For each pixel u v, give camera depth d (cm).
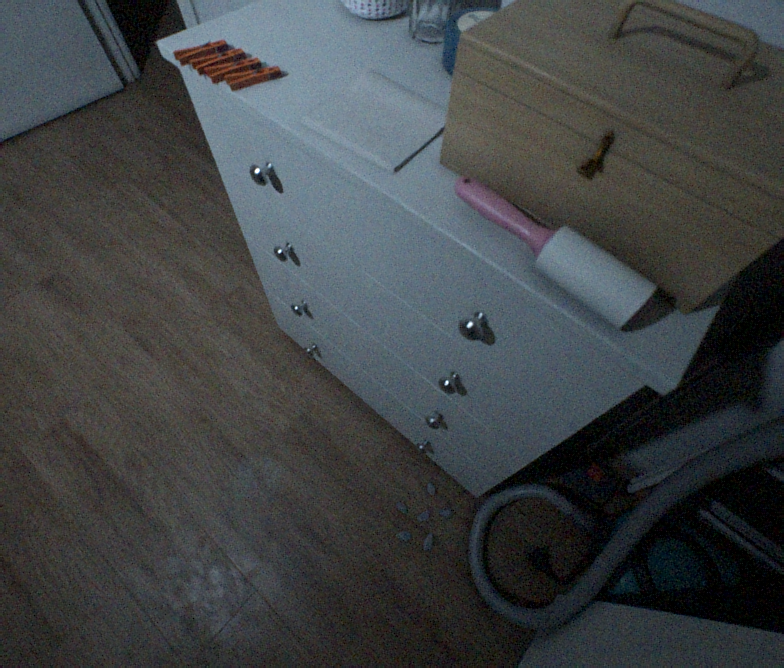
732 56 39.2
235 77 55.6
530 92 37.7
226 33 62.2
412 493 117.2
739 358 71.2
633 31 40.4
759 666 46.2
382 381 98.3
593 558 101.5
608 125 35.1
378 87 56.2
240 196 81.1
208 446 119.6
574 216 43.2
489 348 57.4
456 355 65.2
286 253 79.1
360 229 59.3
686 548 95.1
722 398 86.9
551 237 40.2
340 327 92.8
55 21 165.6
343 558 108.1
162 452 118.0
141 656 95.9
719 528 115.1
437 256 51.4
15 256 147.0
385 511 114.4
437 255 51.2
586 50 38.1
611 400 47.3
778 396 78.2
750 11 48.7
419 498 116.6
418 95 56.4
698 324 41.7
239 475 116.3
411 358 77.7
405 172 49.7
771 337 66.6
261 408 126.2
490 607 104.9
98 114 187.2
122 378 127.8
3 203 158.4
